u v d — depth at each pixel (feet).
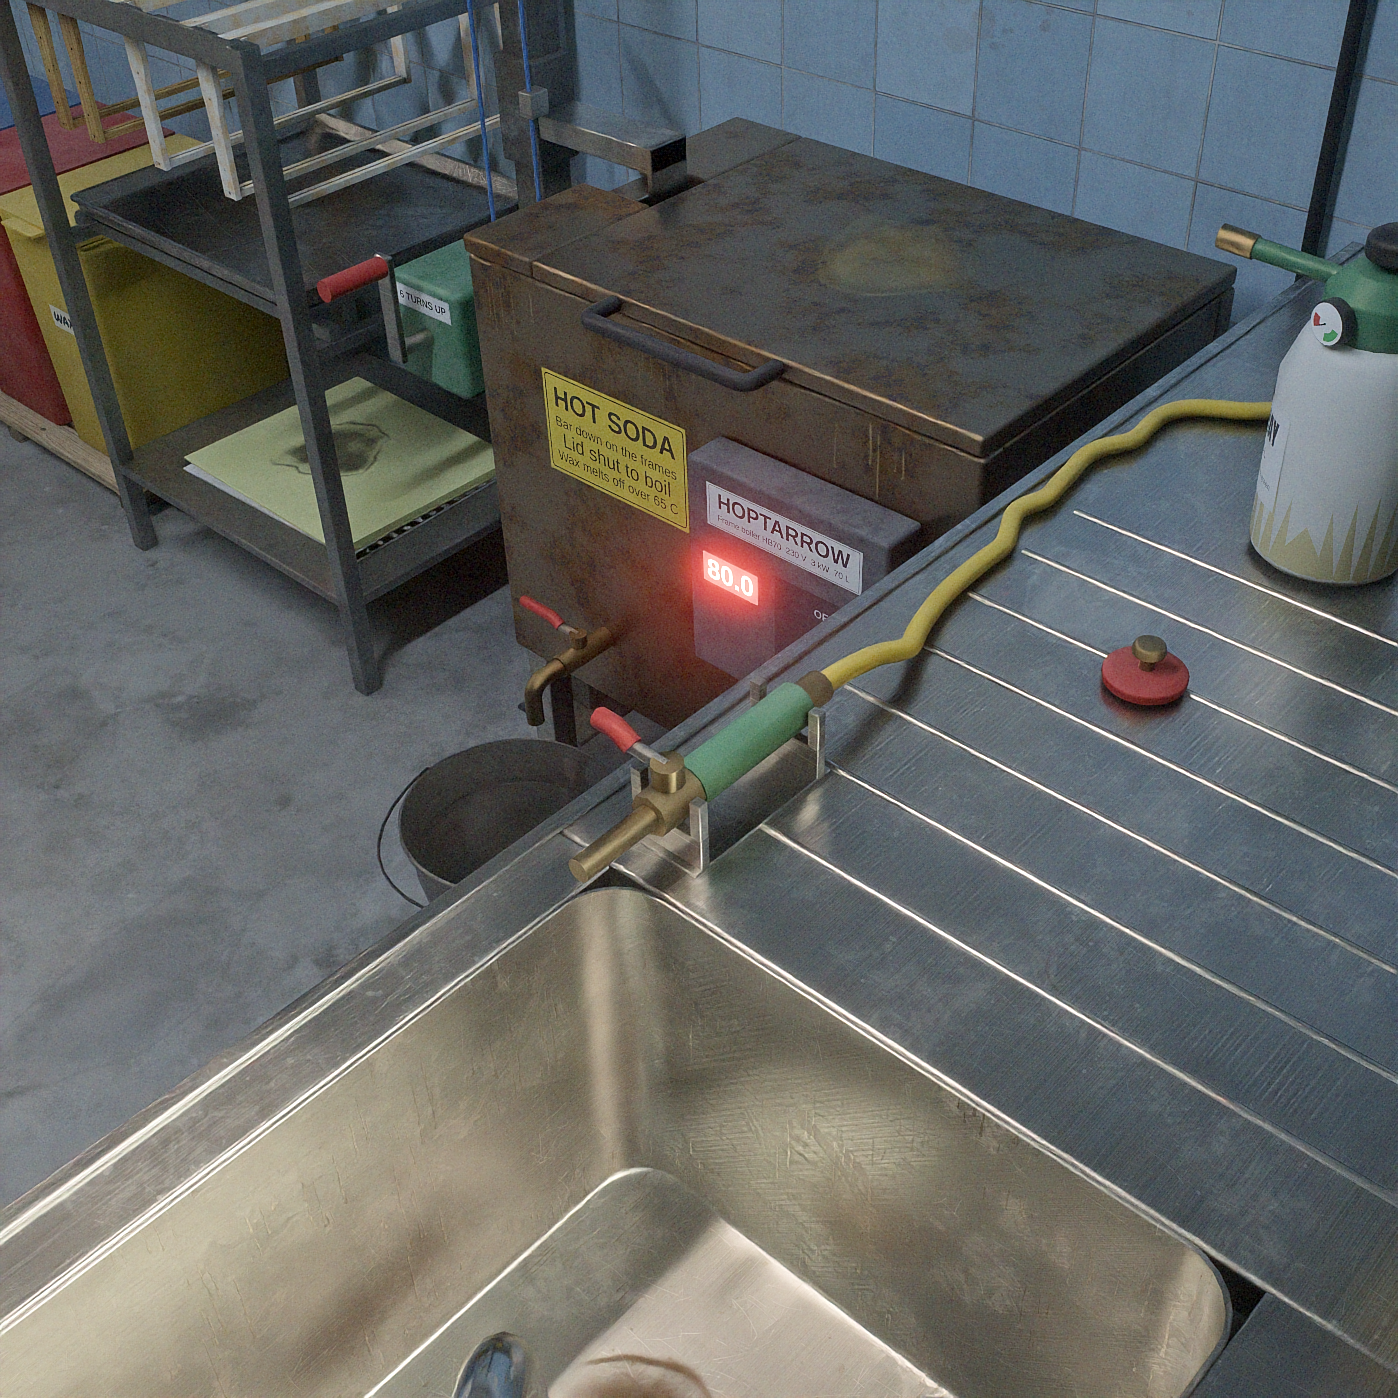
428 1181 3.500
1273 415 4.125
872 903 3.433
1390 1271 2.750
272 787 8.113
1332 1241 2.797
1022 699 3.924
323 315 10.683
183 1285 3.036
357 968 3.320
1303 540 4.160
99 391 9.079
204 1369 3.189
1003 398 5.059
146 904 7.526
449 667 8.803
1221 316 5.782
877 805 3.659
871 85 6.876
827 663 4.052
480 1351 1.604
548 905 3.456
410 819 6.892
